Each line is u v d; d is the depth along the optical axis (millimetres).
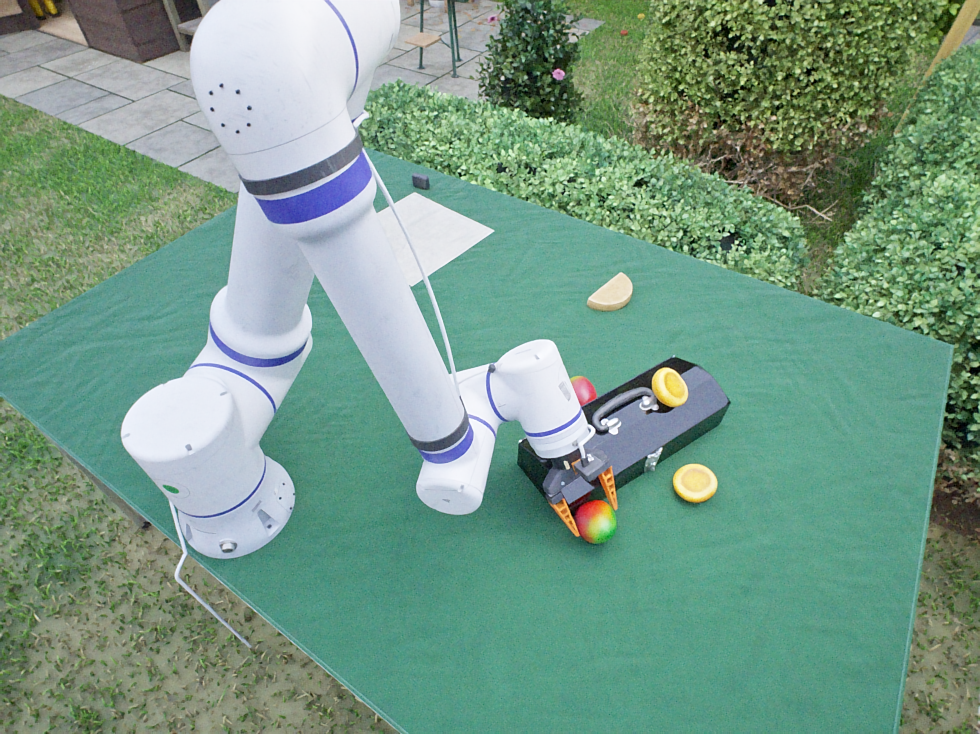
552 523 1006
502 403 870
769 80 2407
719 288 1433
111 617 1703
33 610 1713
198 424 814
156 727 1508
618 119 3895
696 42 2530
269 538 987
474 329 1346
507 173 2122
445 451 776
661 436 1036
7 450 2114
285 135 454
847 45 2287
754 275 1833
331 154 483
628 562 956
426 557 968
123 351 1315
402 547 980
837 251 1953
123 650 1639
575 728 796
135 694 1562
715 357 1272
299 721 1512
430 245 1575
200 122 3989
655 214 2006
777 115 2487
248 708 1535
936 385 1207
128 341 1337
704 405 1080
